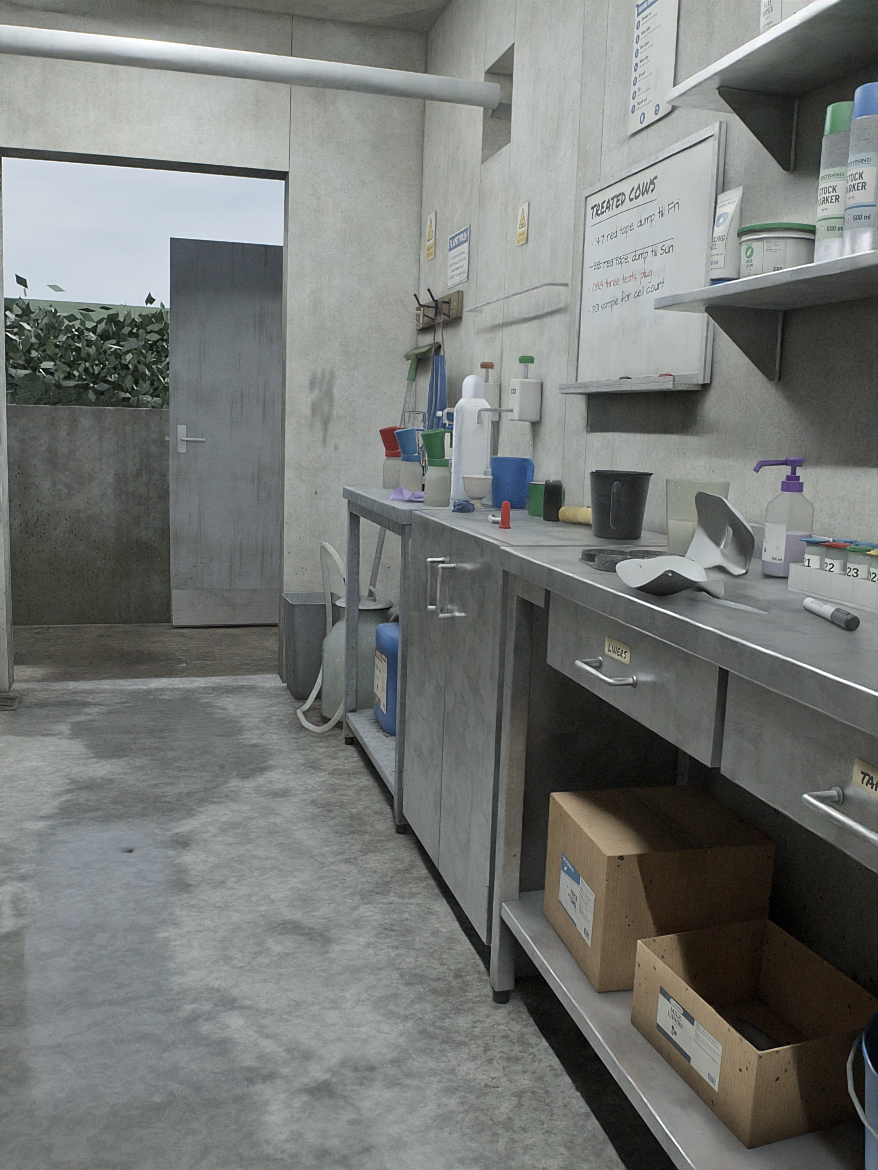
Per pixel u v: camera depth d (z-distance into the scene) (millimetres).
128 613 5403
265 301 5186
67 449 5185
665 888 1611
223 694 4105
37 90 3690
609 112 2421
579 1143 1576
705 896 1631
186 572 5292
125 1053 1759
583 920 1675
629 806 1789
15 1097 1626
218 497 5278
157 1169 1483
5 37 2780
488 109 3272
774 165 1774
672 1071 1419
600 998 1603
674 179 2091
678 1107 1341
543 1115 1641
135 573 5380
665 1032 1441
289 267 4044
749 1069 1256
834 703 938
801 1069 1267
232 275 5118
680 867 1611
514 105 3063
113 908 2286
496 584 1944
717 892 1635
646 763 2058
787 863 1761
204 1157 1513
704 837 1660
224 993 1964
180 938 2167
